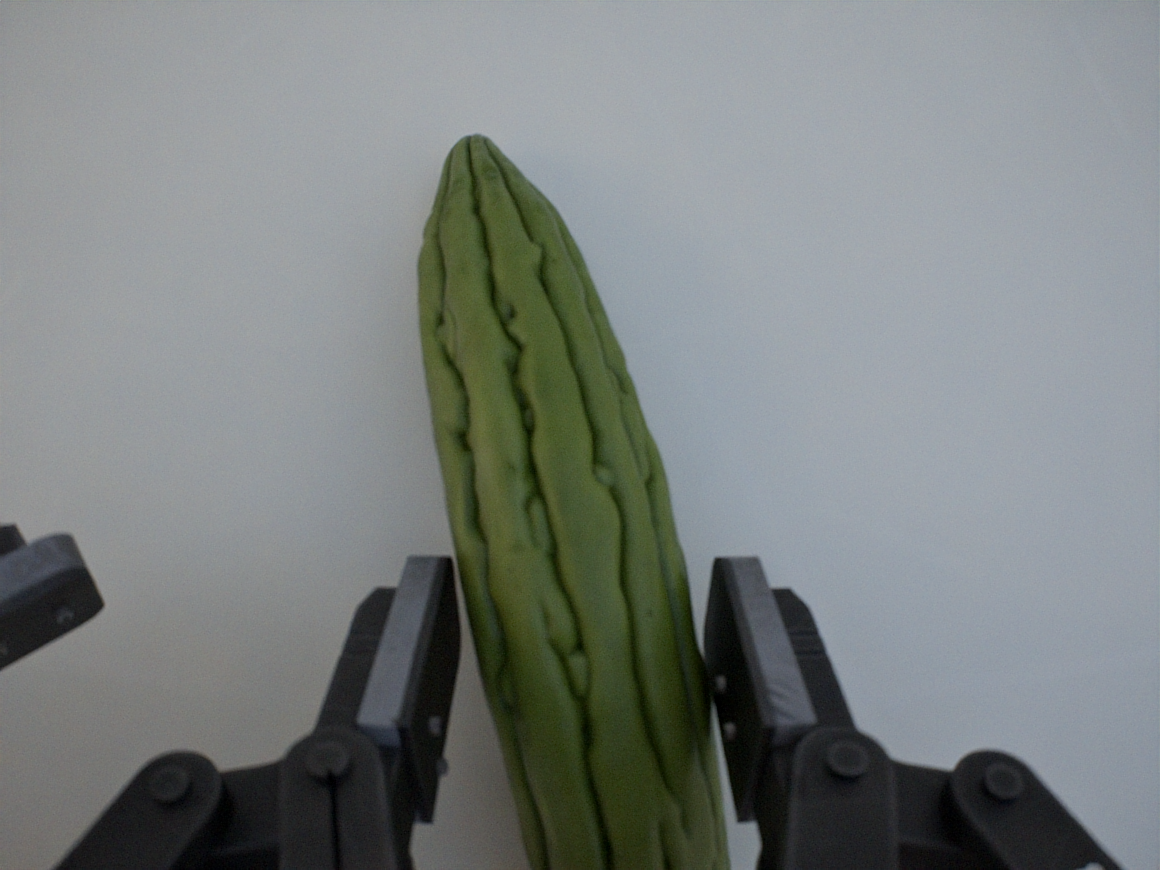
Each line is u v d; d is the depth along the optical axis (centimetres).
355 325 14.4
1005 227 15.1
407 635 9.3
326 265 14.7
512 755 10.3
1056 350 14.6
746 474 14.0
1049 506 13.9
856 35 15.9
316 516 13.8
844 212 15.0
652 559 10.3
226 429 14.0
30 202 15.0
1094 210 15.3
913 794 7.3
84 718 12.9
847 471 14.0
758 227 14.9
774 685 8.6
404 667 8.8
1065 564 13.7
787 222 14.9
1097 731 13.1
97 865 5.7
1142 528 13.9
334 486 13.9
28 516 13.6
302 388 14.2
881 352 14.5
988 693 13.3
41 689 13.0
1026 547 13.8
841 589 13.6
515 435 10.3
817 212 15.0
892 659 13.4
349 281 14.6
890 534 13.8
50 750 12.8
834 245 14.9
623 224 14.9
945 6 16.3
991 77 15.9
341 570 13.6
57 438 14.0
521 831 10.5
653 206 15.0
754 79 15.6
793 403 14.3
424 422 14.1
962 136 15.5
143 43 15.9
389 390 14.2
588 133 15.3
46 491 13.8
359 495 13.8
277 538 13.7
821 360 14.4
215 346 14.3
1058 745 13.0
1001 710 13.2
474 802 12.9
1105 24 16.4
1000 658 13.4
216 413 14.1
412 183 15.0
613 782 9.5
